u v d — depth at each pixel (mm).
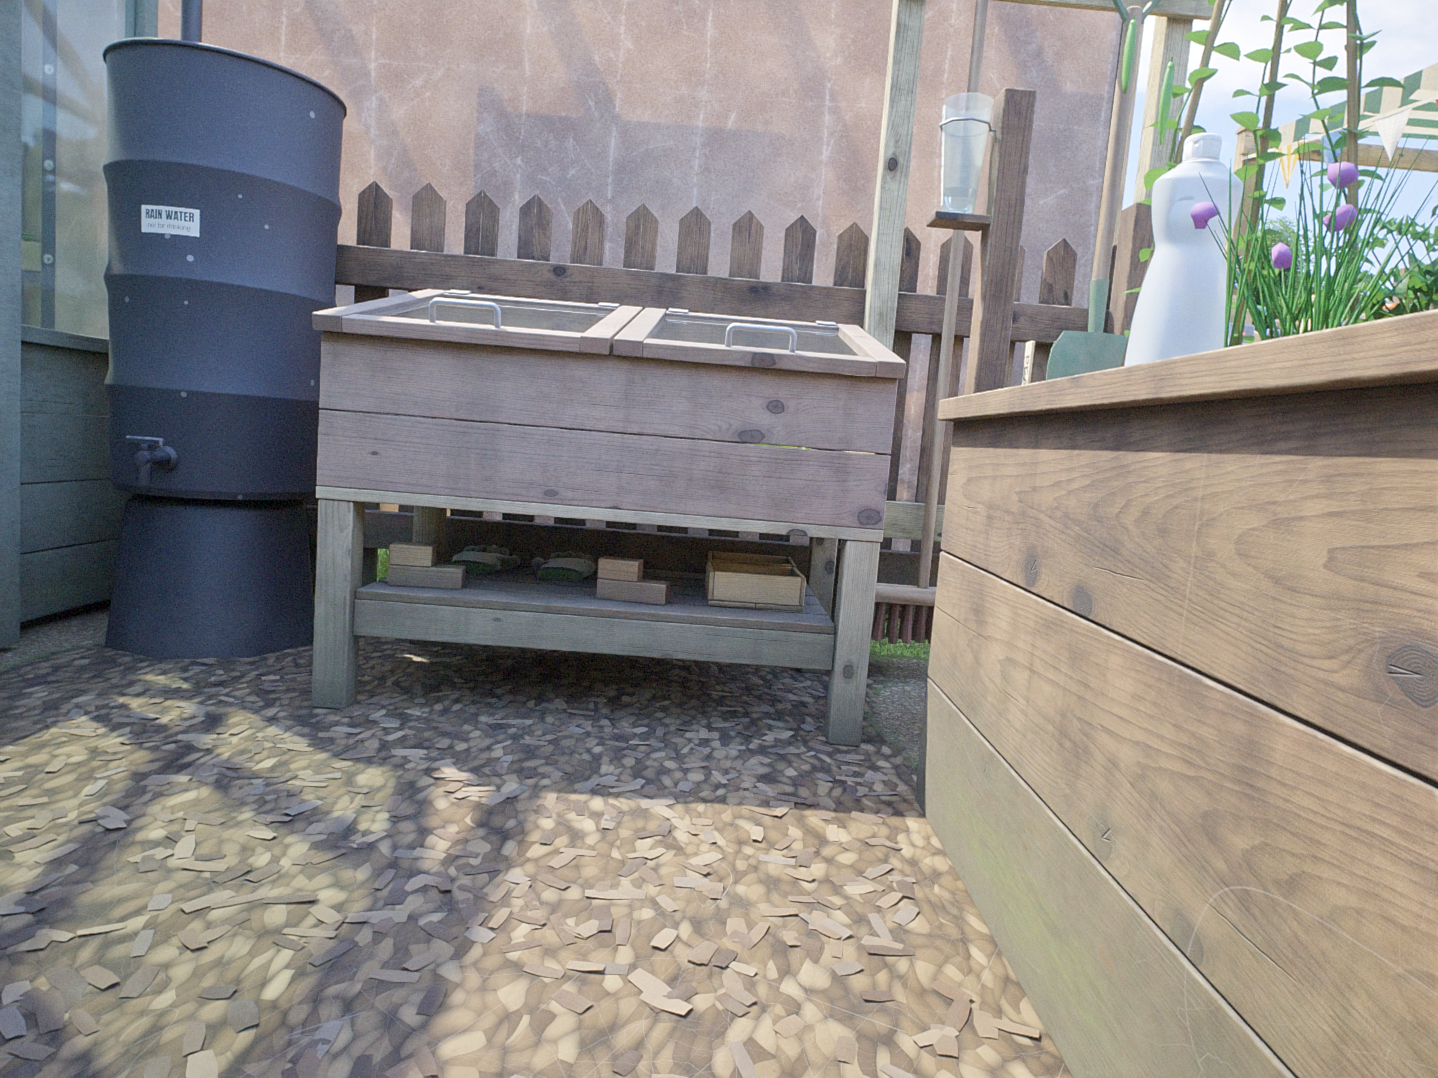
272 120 1615
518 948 826
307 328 1730
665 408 1407
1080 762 742
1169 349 866
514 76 2386
